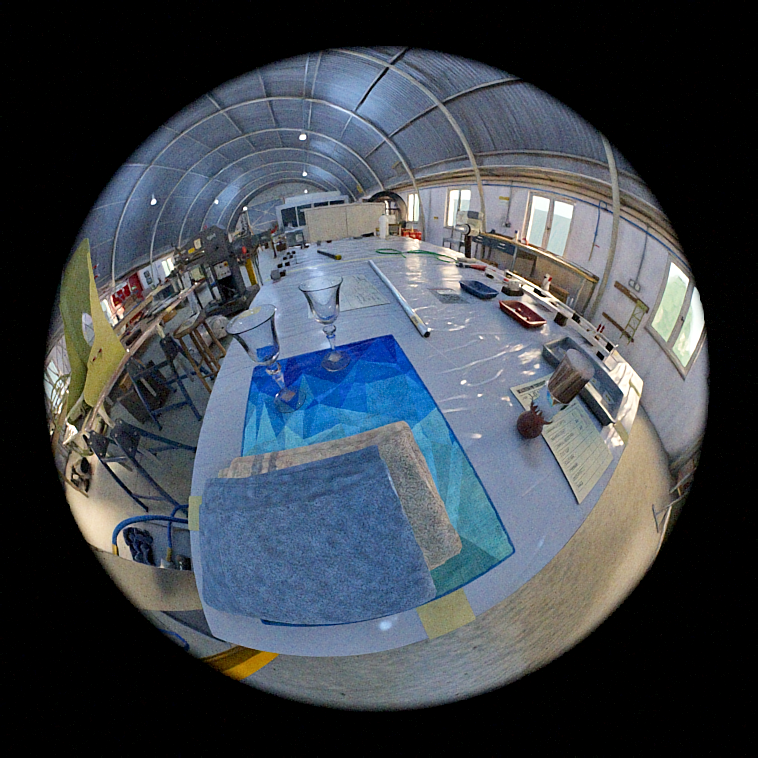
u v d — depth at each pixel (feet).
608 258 2.813
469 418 0.780
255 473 0.539
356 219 7.437
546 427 0.697
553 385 0.499
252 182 22.382
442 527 0.393
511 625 0.752
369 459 0.542
